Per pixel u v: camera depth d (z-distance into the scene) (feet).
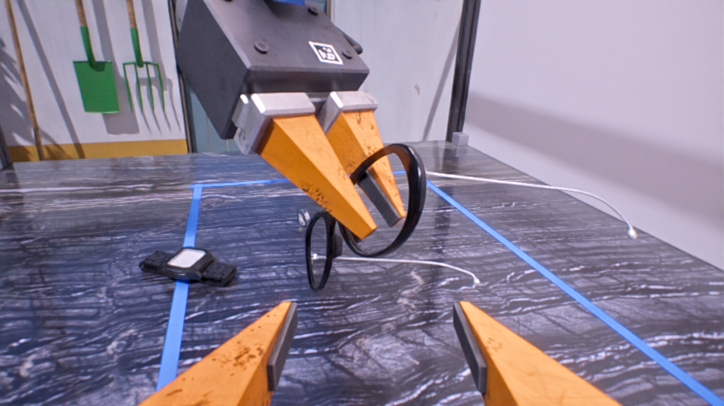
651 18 1.661
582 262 1.508
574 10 2.023
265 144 0.556
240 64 0.521
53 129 7.345
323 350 1.050
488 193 2.138
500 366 0.296
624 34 1.779
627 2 1.754
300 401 0.904
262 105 0.516
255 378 0.297
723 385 0.986
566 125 2.132
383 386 0.950
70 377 0.943
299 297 1.254
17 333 1.070
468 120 3.019
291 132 0.534
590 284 1.374
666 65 1.619
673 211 1.640
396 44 5.201
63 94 7.184
